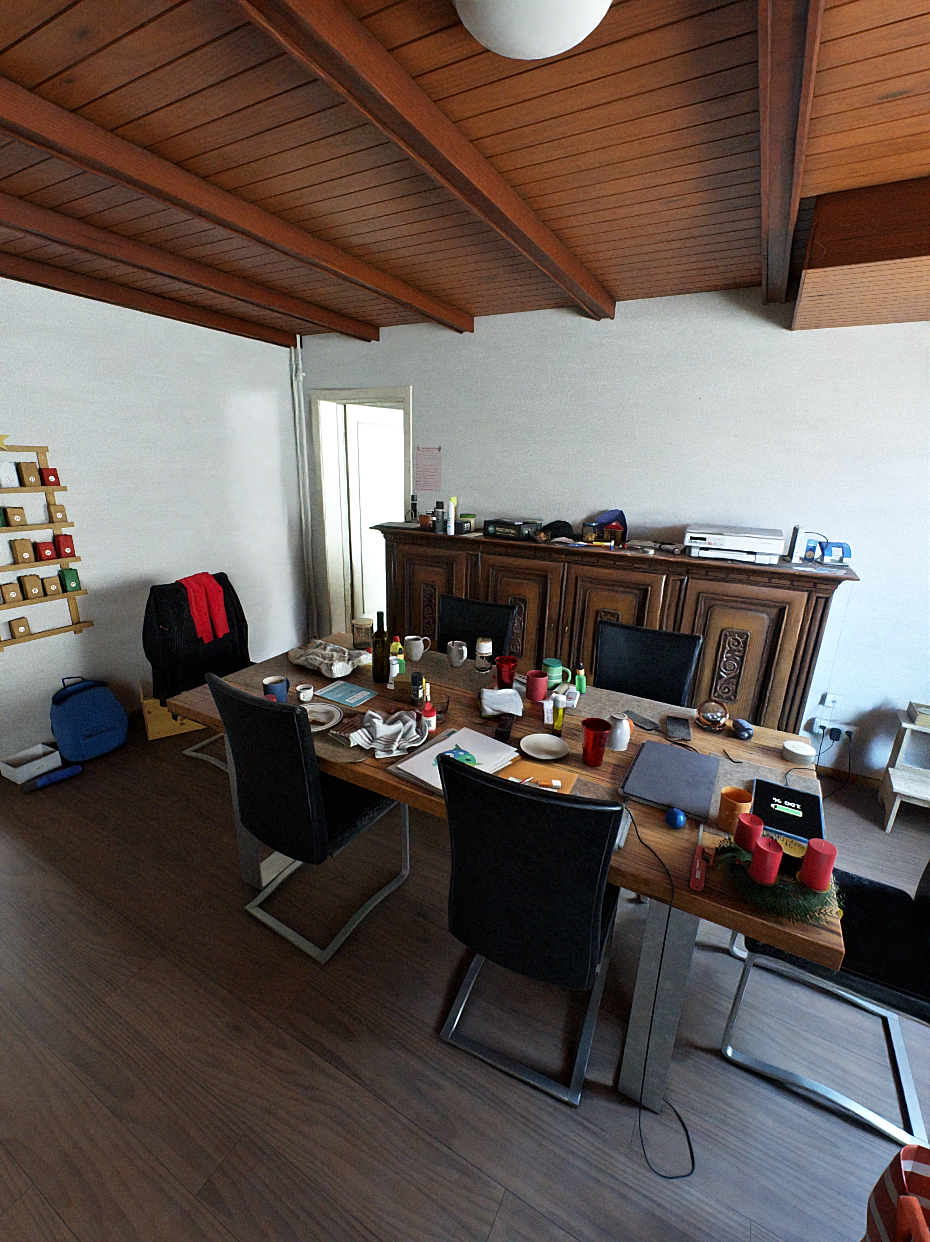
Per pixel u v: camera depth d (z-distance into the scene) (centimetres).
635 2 99.6
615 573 279.6
